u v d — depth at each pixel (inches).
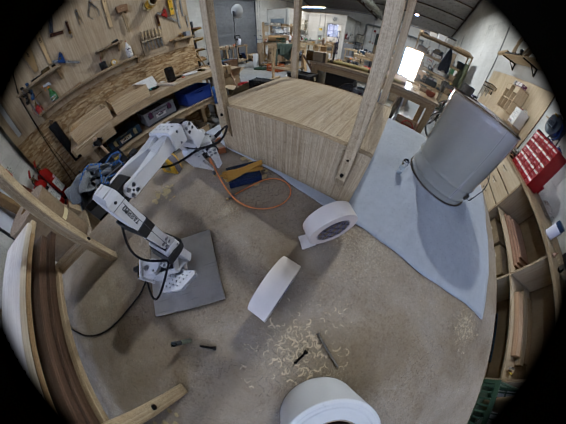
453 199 17.36
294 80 23.98
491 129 9.00
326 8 266.30
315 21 244.15
